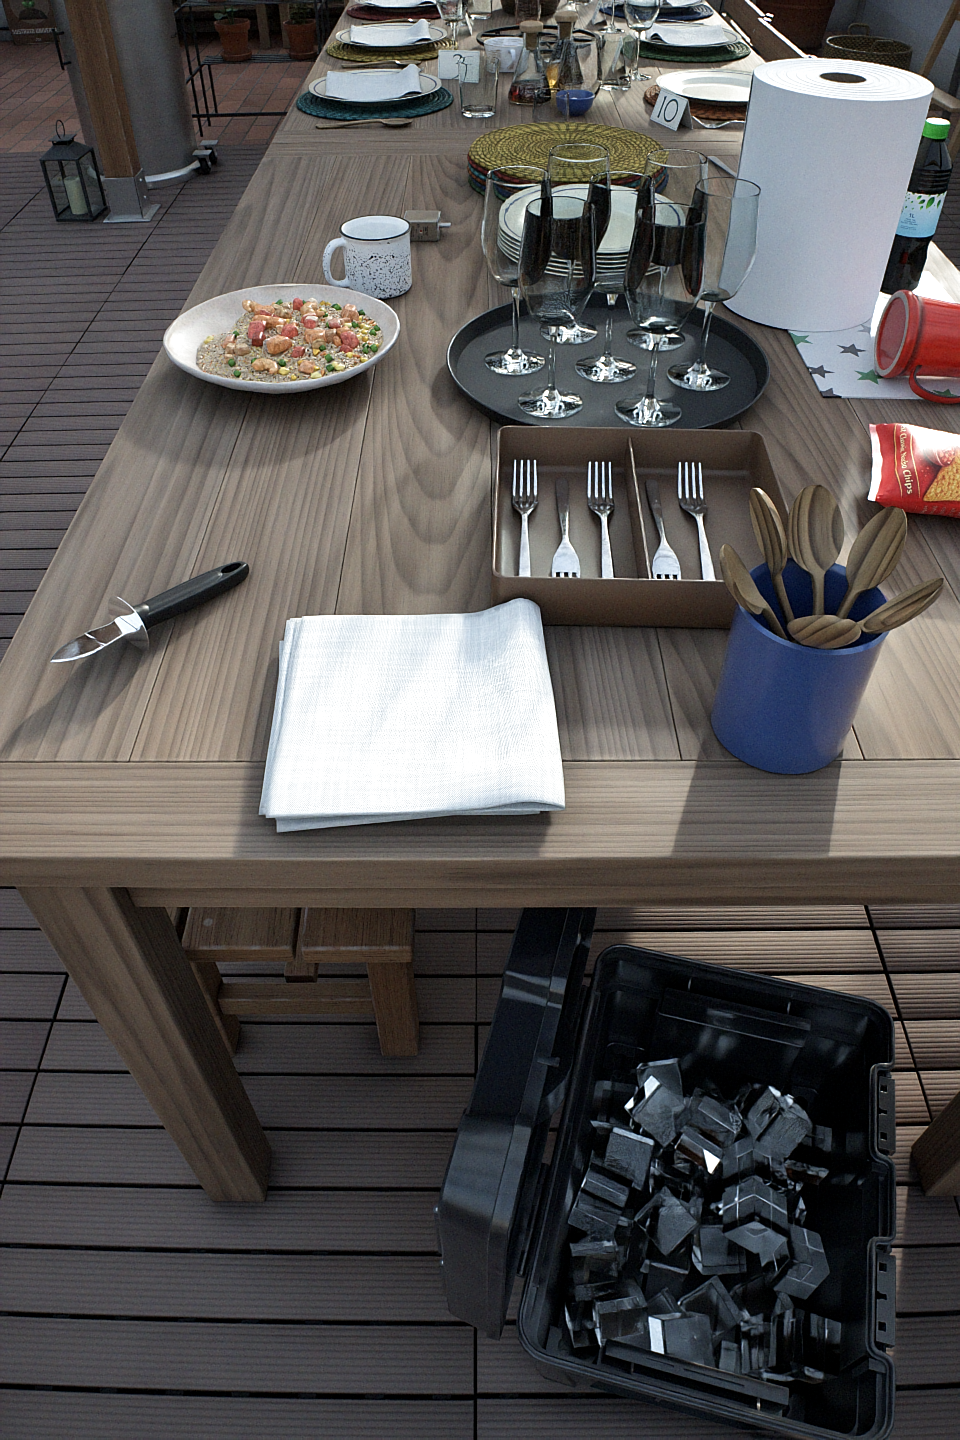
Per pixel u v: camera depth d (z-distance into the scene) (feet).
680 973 3.738
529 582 2.479
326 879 2.123
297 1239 3.795
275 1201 3.897
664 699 2.397
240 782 2.218
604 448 3.039
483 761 2.150
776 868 2.092
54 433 8.170
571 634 2.567
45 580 2.746
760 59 7.263
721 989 3.741
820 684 2.011
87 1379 3.450
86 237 11.424
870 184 3.430
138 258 10.914
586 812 2.152
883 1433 2.641
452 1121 4.125
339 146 5.637
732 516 2.919
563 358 3.645
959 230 11.499
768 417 3.363
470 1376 3.466
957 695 2.401
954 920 4.795
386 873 2.106
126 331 9.555
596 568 2.743
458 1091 4.217
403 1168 3.989
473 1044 4.369
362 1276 3.704
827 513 2.131
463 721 2.255
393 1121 4.126
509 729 2.208
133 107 11.984
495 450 3.212
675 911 4.851
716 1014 3.706
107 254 11.020
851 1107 3.574
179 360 3.441
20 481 7.650
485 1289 2.397
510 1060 2.357
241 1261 3.741
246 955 3.070
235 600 2.675
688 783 2.209
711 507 2.953
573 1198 3.639
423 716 2.266
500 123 5.957
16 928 4.808
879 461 2.964
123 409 8.441
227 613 2.636
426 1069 4.288
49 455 7.921
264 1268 3.723
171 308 9.921
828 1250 3.440
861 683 2.054
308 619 2.507
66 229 11.635
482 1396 3.495
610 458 3.064
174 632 2.583
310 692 2.317
